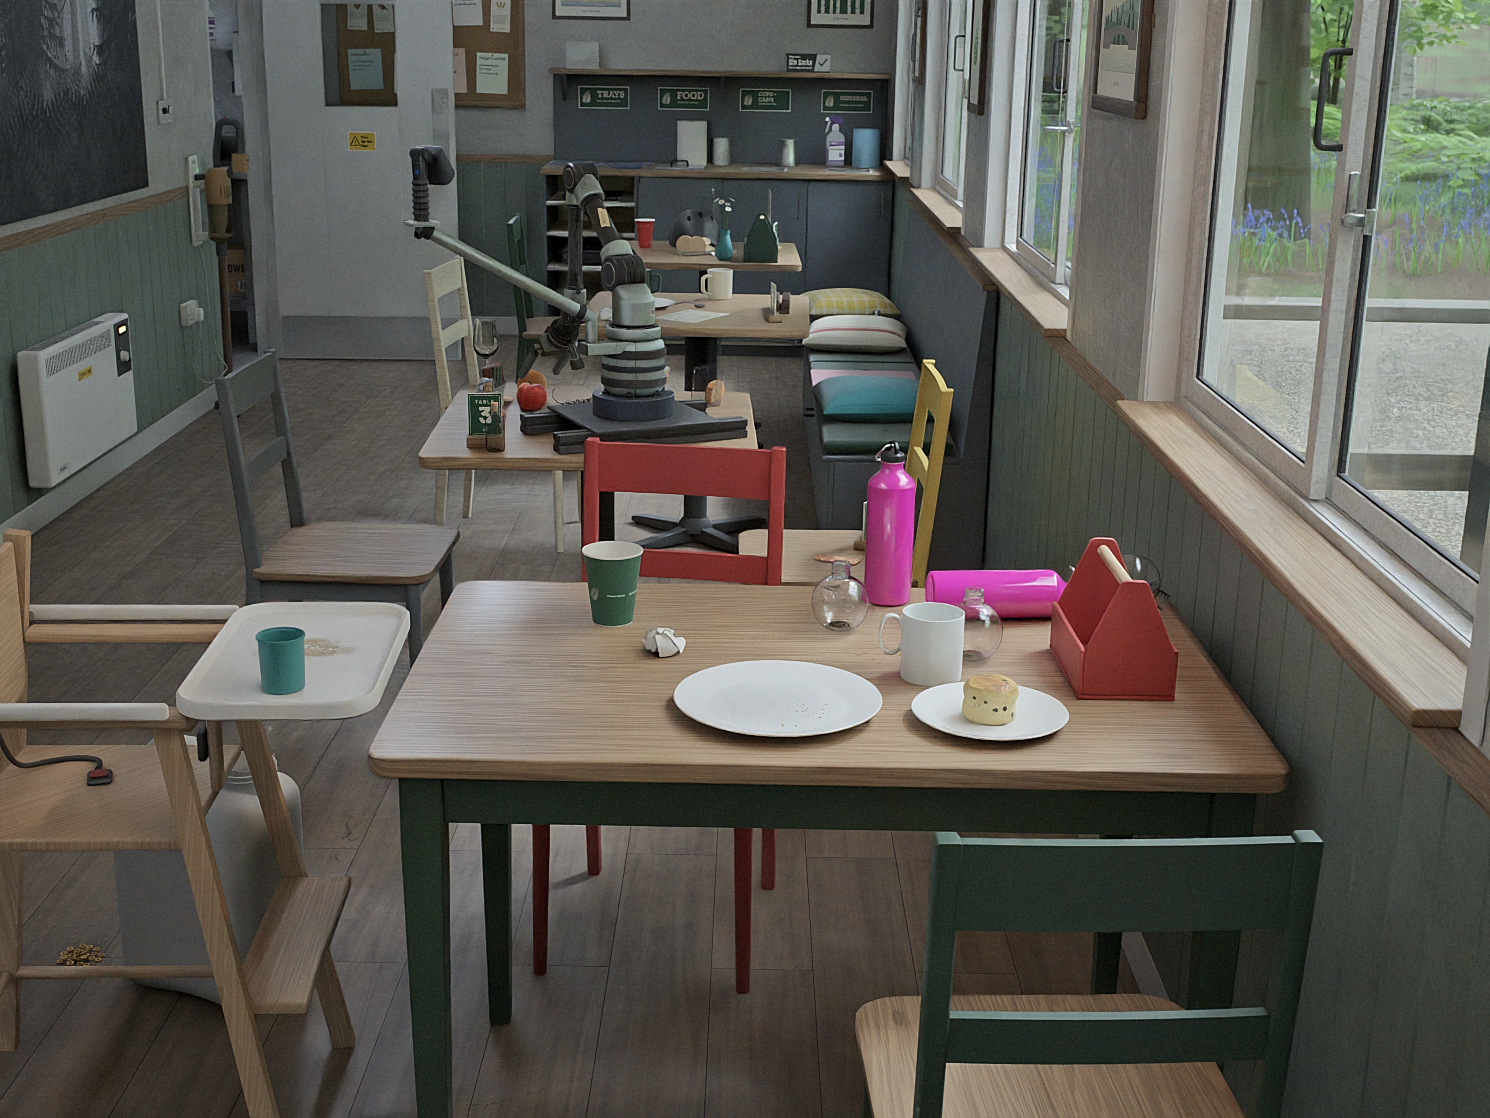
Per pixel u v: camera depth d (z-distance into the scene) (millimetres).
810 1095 2797
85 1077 2812
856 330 6519
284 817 2751
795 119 9249
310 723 4243
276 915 2668
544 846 3070
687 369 5624
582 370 8629
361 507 6134
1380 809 1964
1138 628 2346
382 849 3603
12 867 2767
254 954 2555
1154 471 3084
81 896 3390
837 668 2418
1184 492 2870
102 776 2550
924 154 7362
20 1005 3014
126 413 6299
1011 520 4741
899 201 8514
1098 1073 2052
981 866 1689
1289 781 2292
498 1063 2869
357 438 7146
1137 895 1700
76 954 3169
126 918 3010
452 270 5717
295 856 2776
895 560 2721
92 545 5641
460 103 9251
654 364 3776
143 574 5356
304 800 3824
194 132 7370
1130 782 2153
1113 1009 2187
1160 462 3032
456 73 9214
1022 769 2151
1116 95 3411
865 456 5165
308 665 2463
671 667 2468
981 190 5511
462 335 5801
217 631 2635
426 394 8012
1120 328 3409
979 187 5560
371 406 7744
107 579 5303
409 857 2225
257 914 2933
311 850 3594
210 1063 2856
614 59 9201
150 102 6826
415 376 8415
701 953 3220
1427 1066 1819
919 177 7562
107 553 5559
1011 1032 1759
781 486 3232
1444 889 1783
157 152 6917
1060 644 2491
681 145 9053
